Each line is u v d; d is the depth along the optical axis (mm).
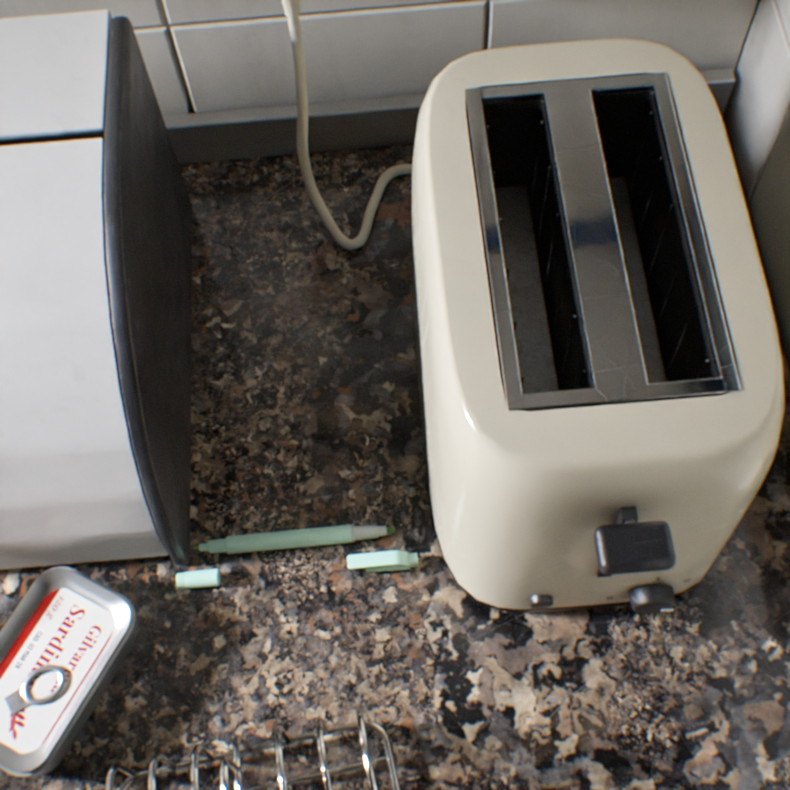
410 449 693
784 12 678
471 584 618
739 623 638
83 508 611
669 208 547
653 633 637
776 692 620
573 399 493
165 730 623
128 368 565
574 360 543
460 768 608
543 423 489
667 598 597
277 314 739
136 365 567
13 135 580
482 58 582
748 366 498
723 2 719
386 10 704
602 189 542
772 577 649
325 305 741
